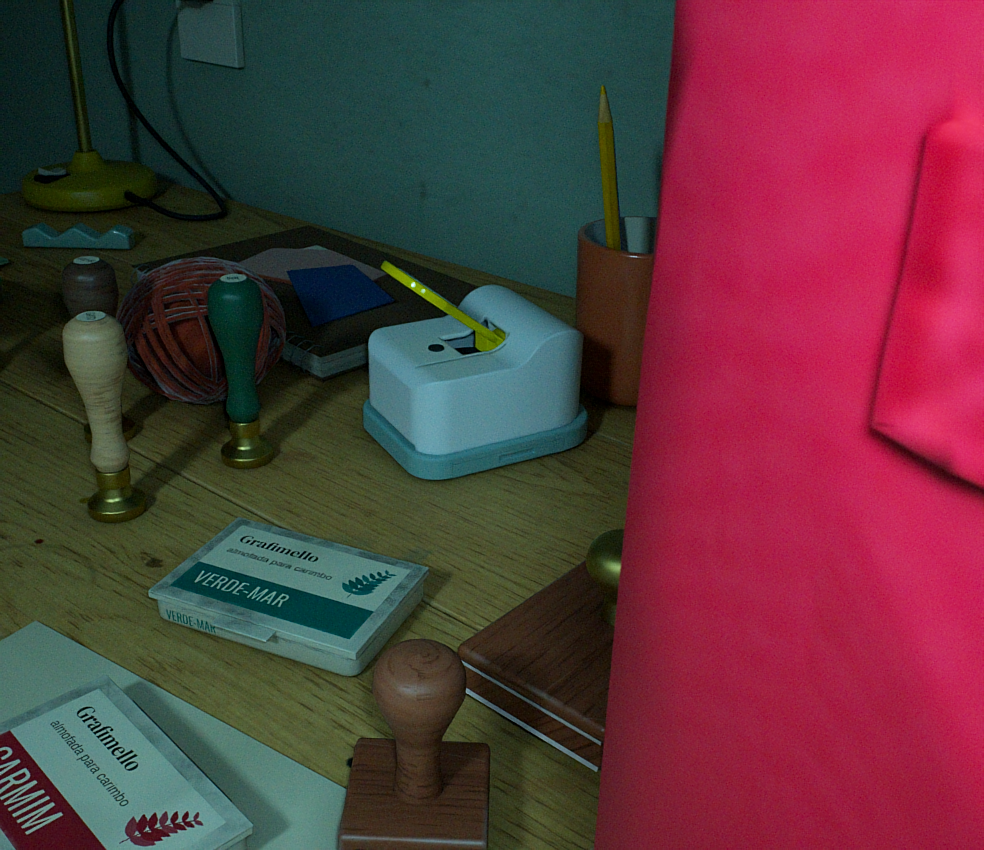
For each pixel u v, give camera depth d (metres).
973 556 0.089
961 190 0.083
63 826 0.315
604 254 0.570
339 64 0.856
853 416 0.101
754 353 0.116
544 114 0.749
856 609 0.104
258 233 0.880
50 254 0.822
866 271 0.097
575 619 0.389
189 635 0.419
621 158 0.722
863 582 0.103
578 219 0.760
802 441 0.109
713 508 0.129
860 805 0.109
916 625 0.096
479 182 0.805
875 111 0.093
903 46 0.088
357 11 0.826
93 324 0.454
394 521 0.495
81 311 0.522
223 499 0.509
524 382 0.530
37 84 1.136
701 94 0.120
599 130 0.535
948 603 0.092
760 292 0.113
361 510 0.503
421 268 0.760
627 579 0.154
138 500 0.494
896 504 0.097
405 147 0.840
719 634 0.132
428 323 0.572
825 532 0.108
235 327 0.502
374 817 0.317
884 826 0.106
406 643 0.315
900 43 0.089
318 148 0.901
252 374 0.523
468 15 0.763
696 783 0.142
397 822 0.315
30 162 1.195
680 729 0.144
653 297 0.137
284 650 0.404
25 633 0.416
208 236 0.870
